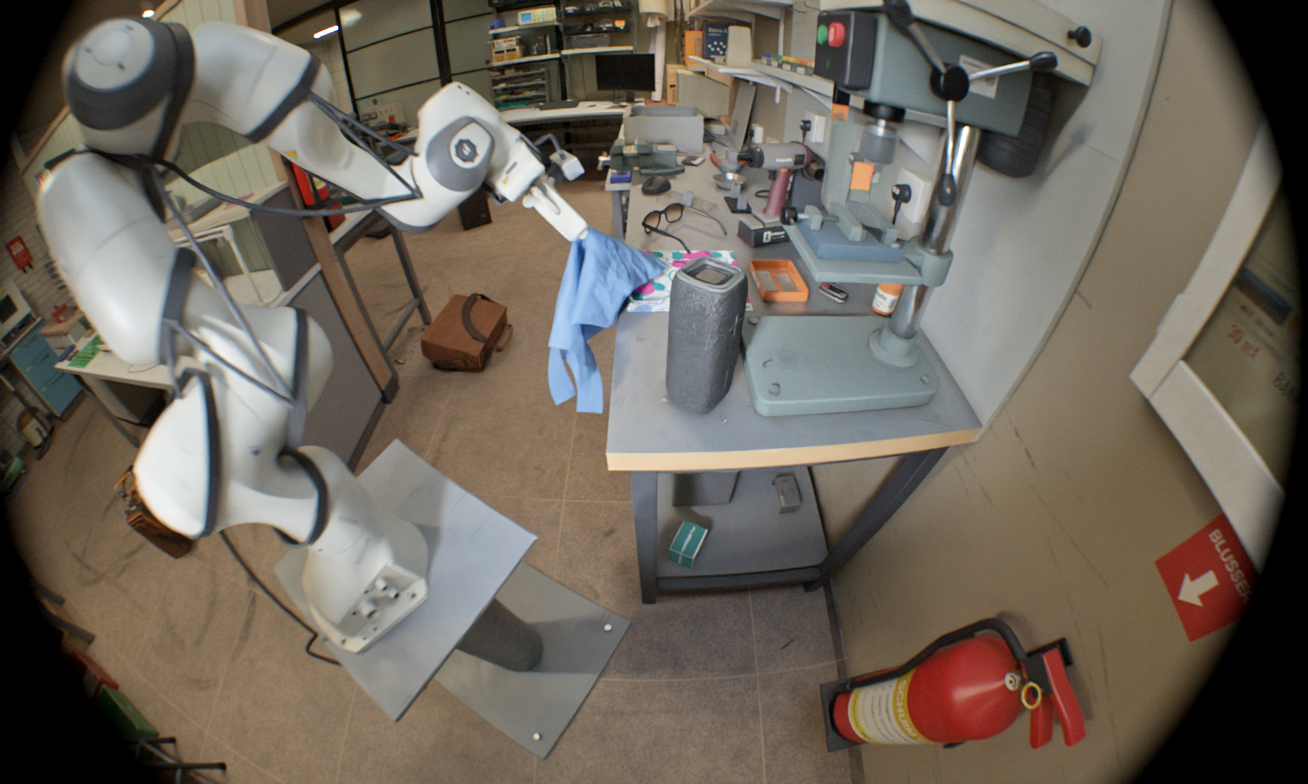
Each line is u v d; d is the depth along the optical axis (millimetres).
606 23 3213
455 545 516
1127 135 208
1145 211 216
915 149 583
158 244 190
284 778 480
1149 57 148
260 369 267
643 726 794
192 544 995
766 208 903
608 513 1328
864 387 541
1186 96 129
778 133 1555
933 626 545
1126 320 257
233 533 1091
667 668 925
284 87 262
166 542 869
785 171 820
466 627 425
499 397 1741
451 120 444
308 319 332
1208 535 121
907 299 519
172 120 185
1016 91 284
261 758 498
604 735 773
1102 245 285
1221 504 92
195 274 230
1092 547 267
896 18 231
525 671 900
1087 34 186
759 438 522
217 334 235
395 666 368
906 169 641
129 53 108
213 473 204
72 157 113
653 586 946
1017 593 372
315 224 1177
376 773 590
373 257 2878
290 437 293
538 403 1714
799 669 885
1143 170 208
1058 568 312
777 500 1160
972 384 531
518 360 1920
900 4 216
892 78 305
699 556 1041
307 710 677
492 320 1962
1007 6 213
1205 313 122
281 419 282
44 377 1110
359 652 369
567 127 3913
